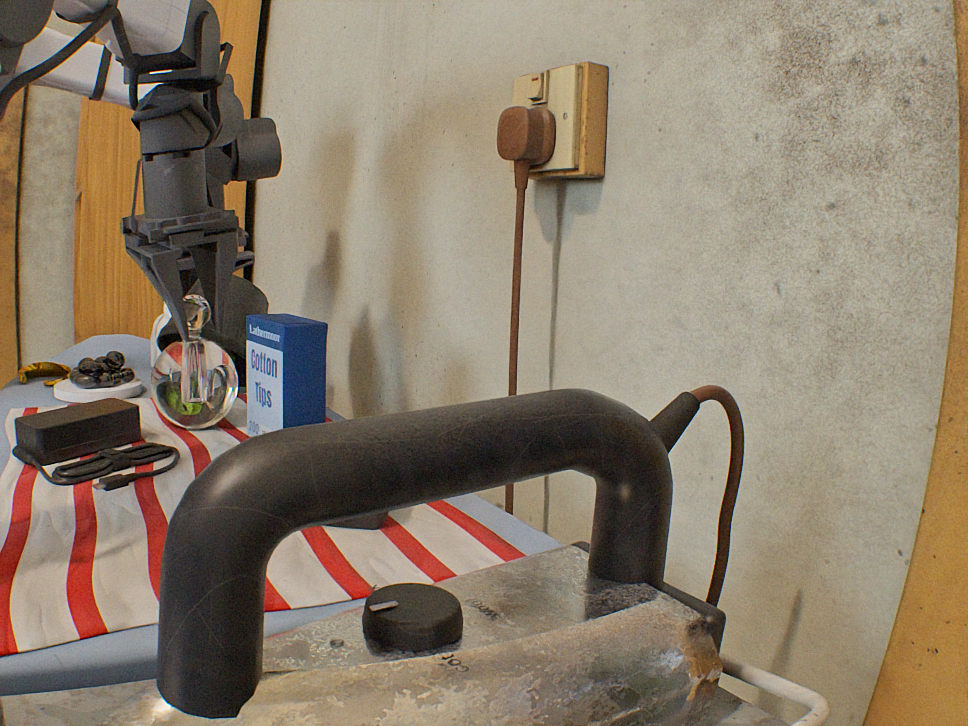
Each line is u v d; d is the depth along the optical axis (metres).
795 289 0.398
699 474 0.465
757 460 0.426
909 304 0.337
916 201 0.329
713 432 0.455
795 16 0.376
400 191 0.790
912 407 0.338
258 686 0.197
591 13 0.522
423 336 0.761
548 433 0.240
